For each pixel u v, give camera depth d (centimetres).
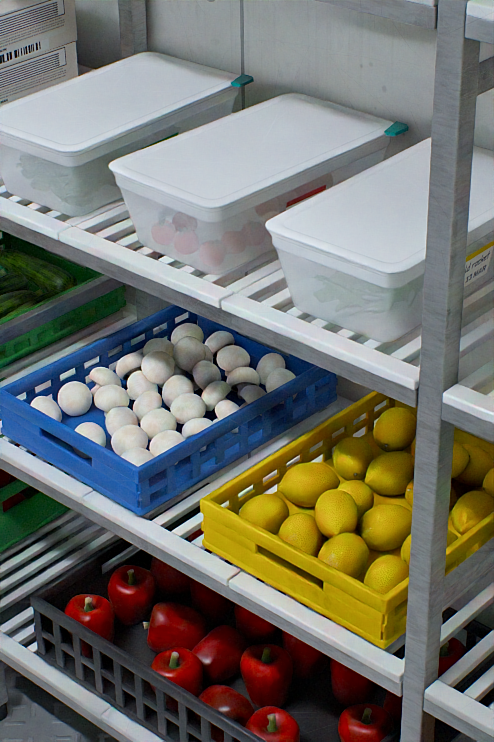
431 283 146.2
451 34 132.9
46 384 230.1
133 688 219.7
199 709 208.8
